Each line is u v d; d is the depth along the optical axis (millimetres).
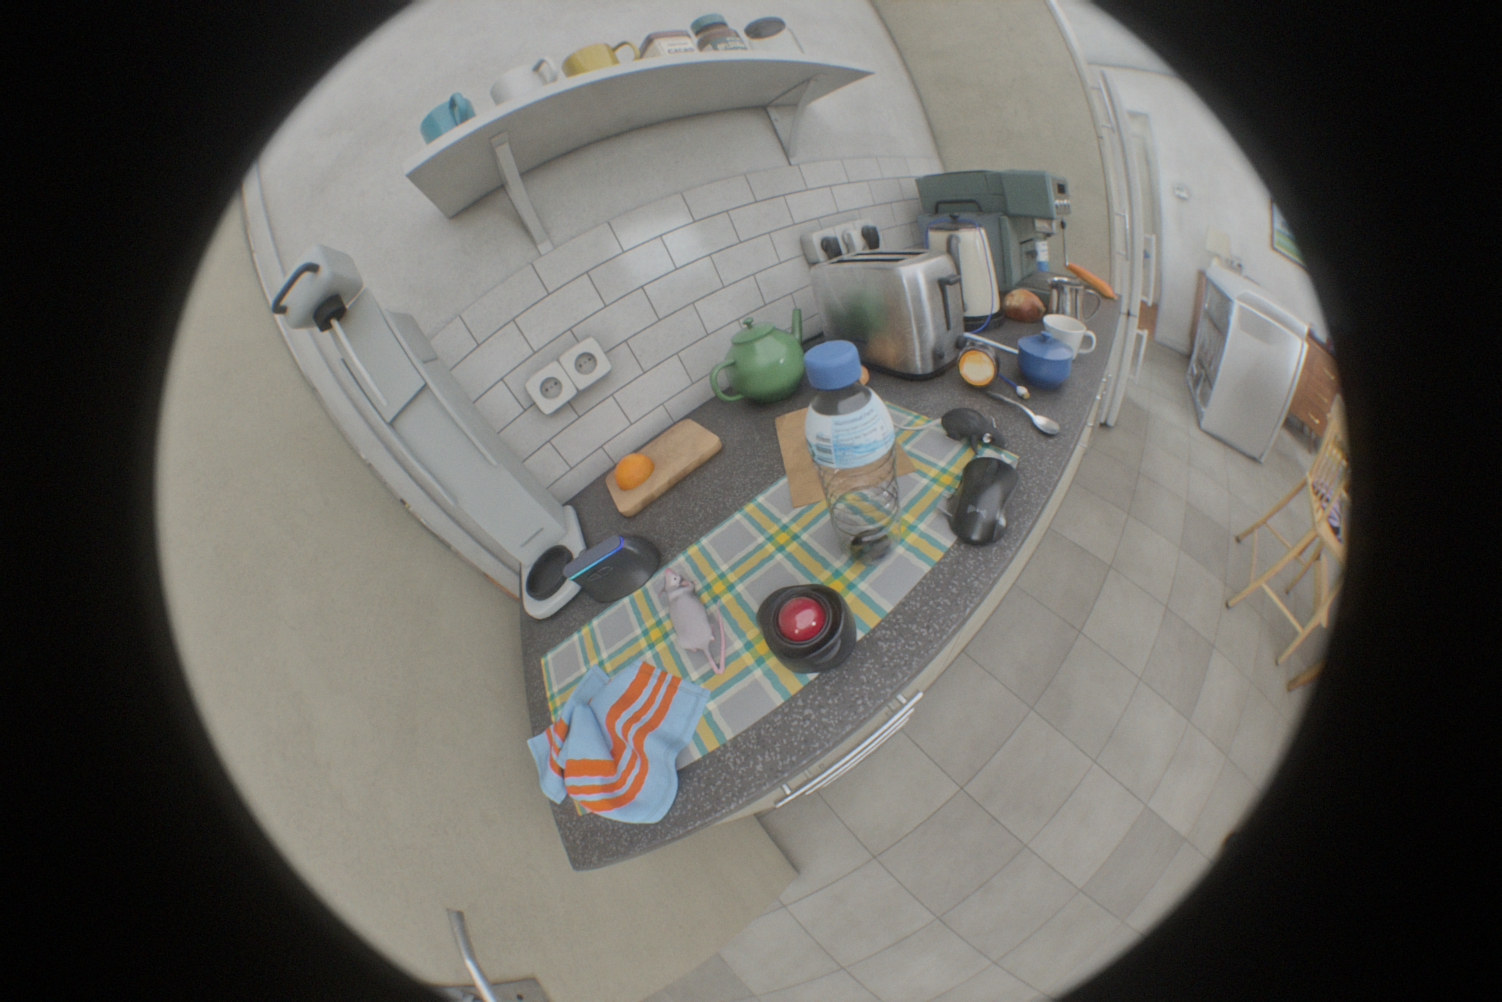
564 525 509
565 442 577
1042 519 625
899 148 582
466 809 176
